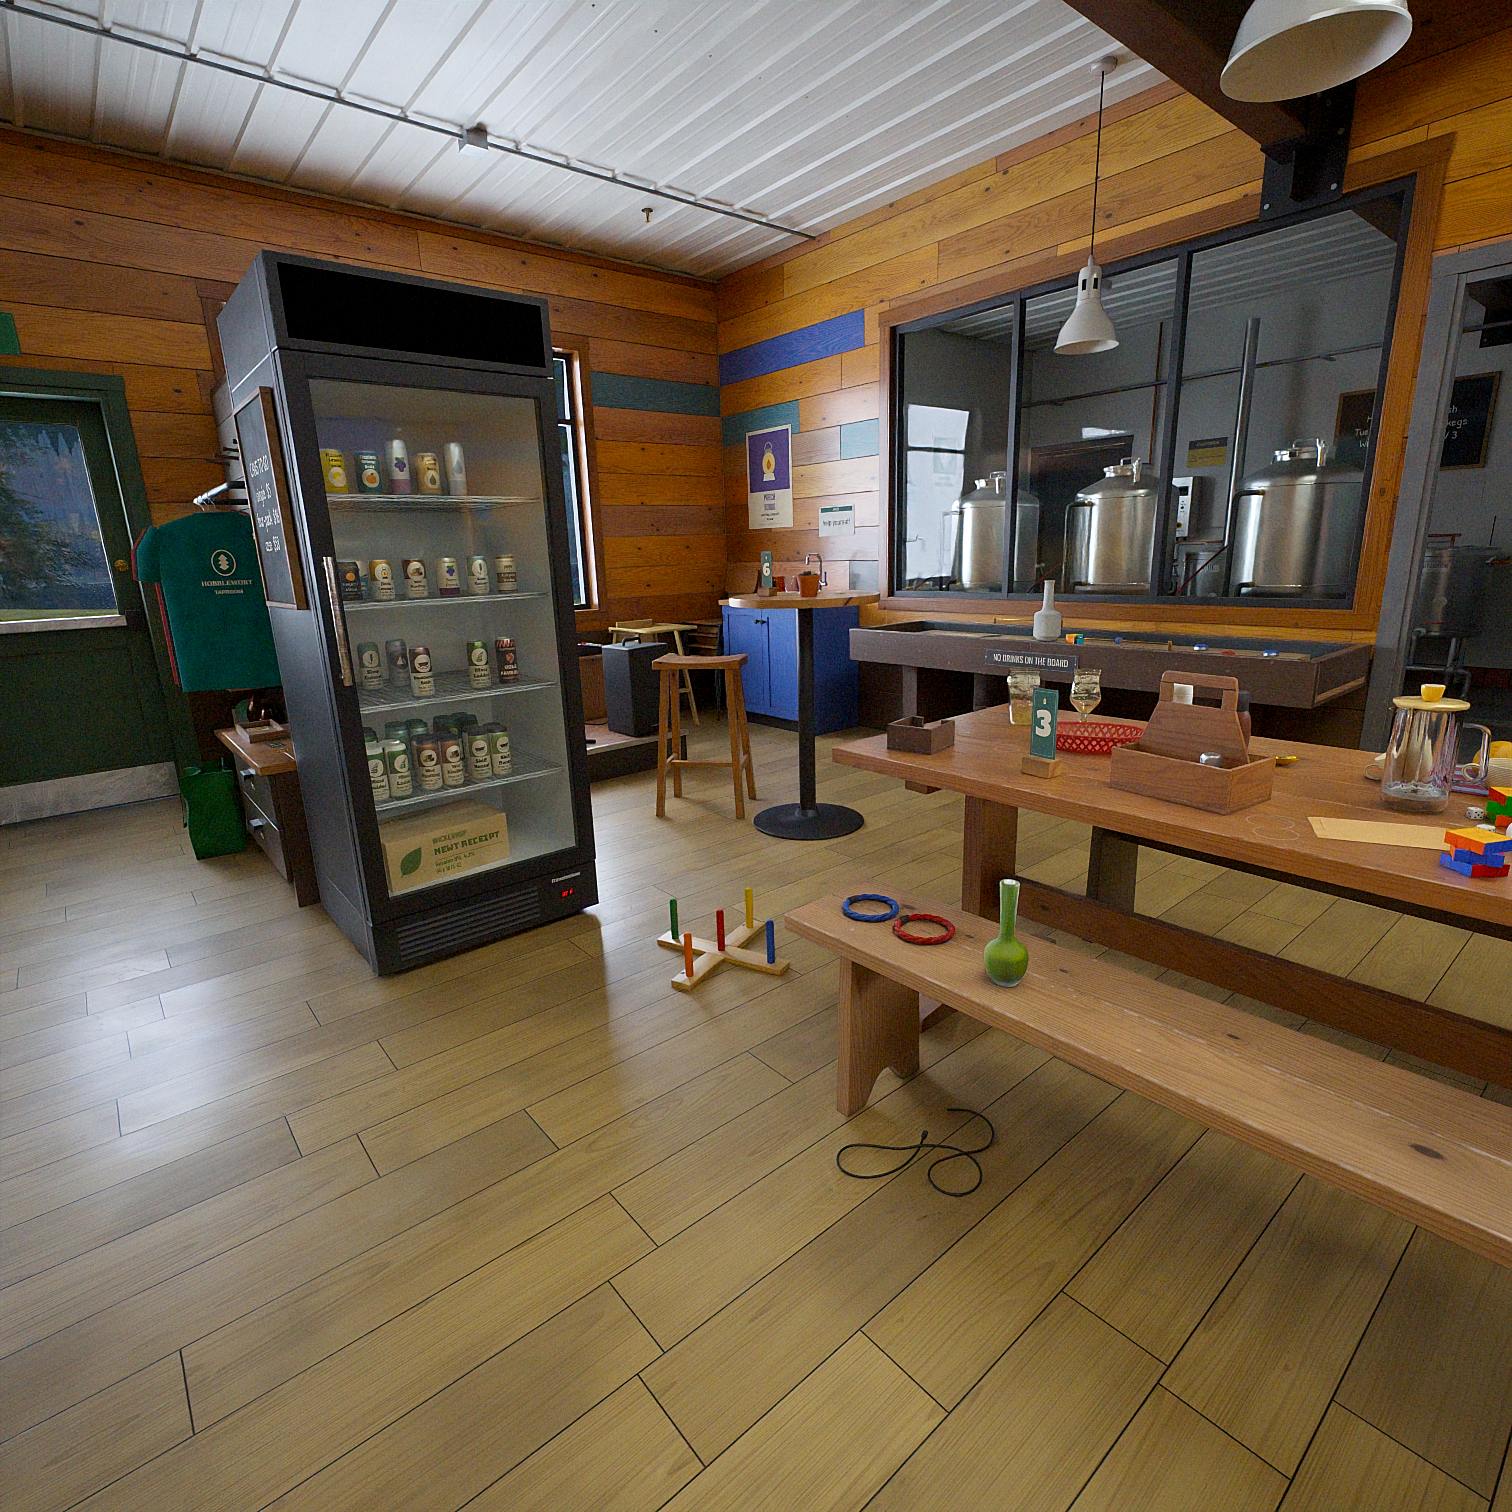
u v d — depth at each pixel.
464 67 3.353
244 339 2.281
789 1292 1.416
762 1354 1.309
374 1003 2.390
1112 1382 1.247
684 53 3.311
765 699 5.781
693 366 6.111
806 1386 1.257
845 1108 1.844
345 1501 1.124
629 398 5.820
